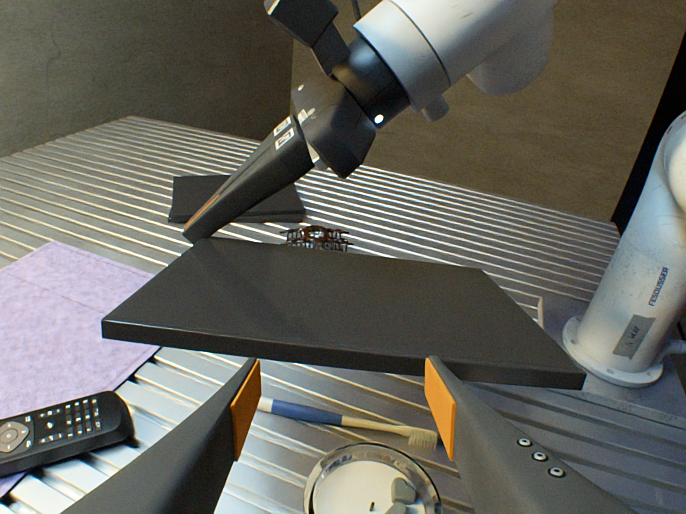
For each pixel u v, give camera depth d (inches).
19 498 12.96
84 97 47.53
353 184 37.48
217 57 70.50
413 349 8.10
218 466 4.34
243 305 9.09
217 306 8.87
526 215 35.83
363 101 11.31
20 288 21.52
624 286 18.17
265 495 14.23
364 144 11.01
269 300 9.52
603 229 35.21
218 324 8.10
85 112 48.26
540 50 12.76
